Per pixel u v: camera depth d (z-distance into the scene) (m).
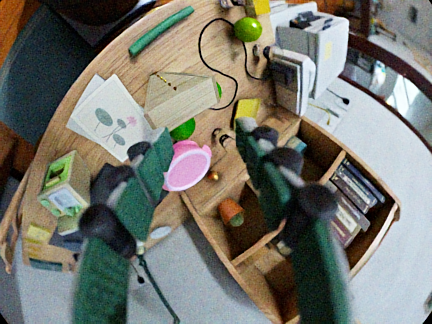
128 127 0.244
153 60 0.202
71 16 0.149
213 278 0.494
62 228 0.143
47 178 0.146
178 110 0.139
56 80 0.435
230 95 0.347
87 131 0.194
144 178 0.063
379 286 0.171
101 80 0.165
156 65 0.211
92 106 0.178
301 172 0.546
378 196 0.241
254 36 0.207
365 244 0.217
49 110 0.490
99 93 0.174
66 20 0.221
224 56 0.267
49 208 0.134
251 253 0.325
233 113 0.393
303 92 0.330
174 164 0.304
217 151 0.460
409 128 0.325
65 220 0.155
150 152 0.071
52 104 0.488
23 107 0.328
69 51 0.396
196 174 0.397
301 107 0.378
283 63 0.296
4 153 0.222
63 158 0.184
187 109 0.144
